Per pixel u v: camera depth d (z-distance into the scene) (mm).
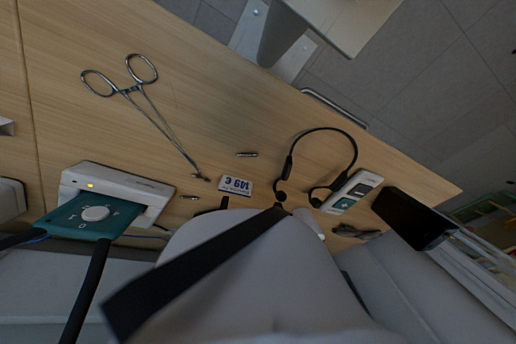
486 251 478
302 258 53
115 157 223
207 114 197
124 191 215
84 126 194
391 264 409
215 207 307
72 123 190
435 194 341
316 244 66
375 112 1085
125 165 232
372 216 375
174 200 286
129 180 225
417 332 294
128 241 354
